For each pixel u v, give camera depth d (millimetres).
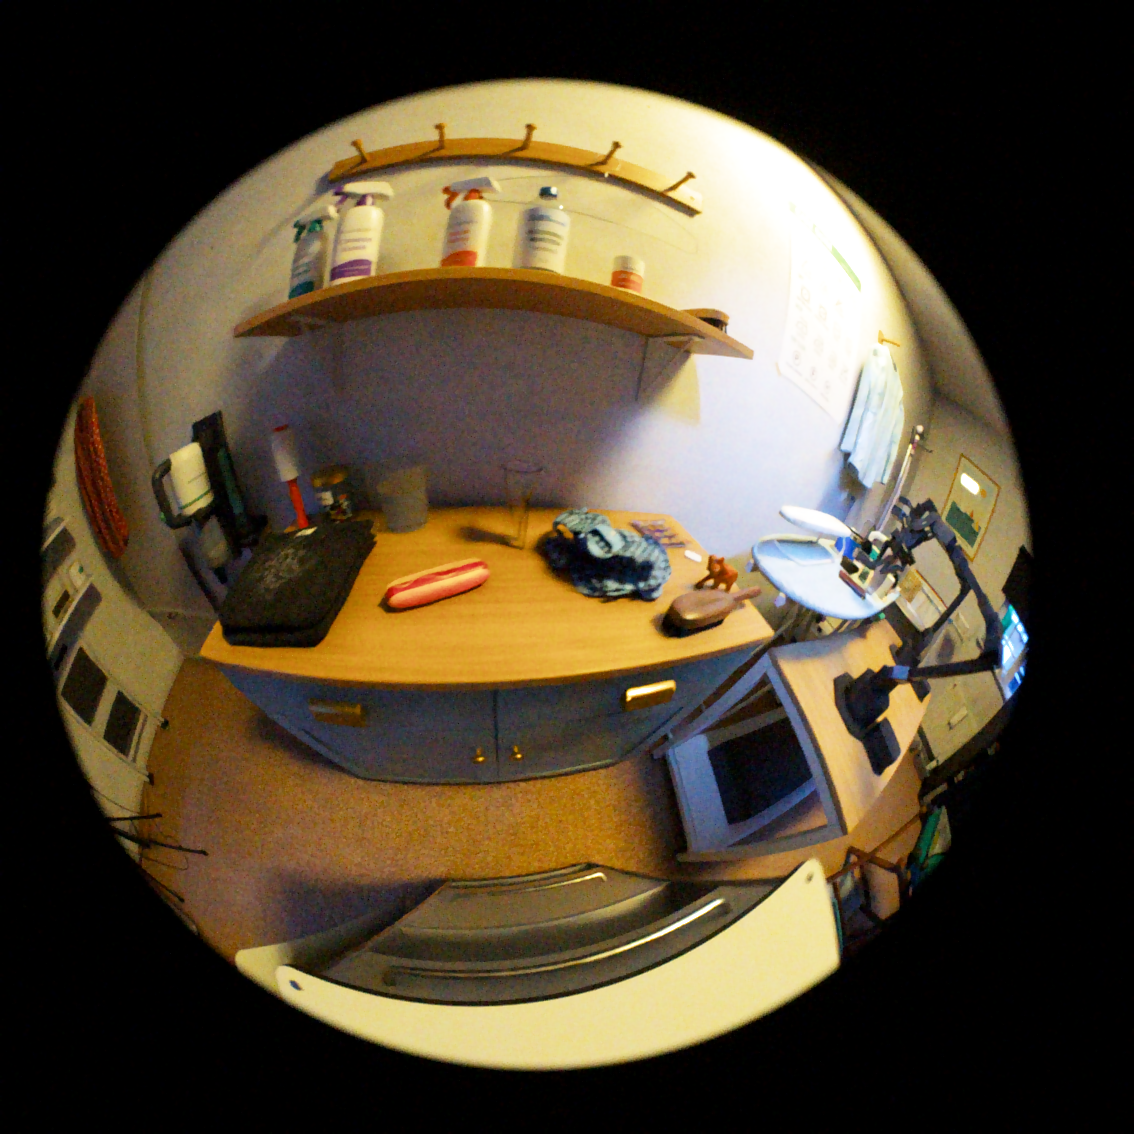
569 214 223
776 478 671
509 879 482
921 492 702
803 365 417
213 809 316
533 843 651
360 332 328
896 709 284
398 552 442
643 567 435
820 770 264
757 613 415
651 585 393
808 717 341
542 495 626
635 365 455
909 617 618
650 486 647
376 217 126
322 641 285
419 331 359
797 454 616
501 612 367
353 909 313
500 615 362
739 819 521
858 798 168
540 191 149
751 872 444
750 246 210
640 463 604
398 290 217
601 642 344
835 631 644
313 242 121
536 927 177
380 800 679
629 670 324
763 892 83
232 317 170
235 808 391
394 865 504
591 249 283
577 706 394
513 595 394
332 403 402
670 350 433
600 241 269
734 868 484
